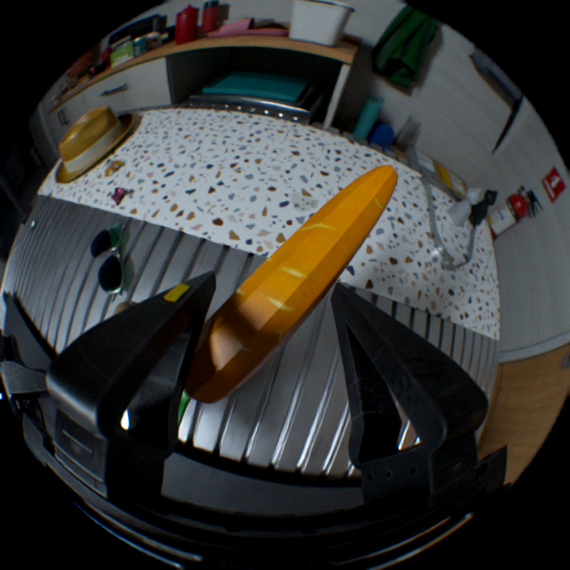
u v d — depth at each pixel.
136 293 0.264
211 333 0.082
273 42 0.307
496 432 0.333
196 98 0.577
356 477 0.219
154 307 0.058
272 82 0.638
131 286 0.267
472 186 0.883
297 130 0.402
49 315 0.220
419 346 0.055
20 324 0.169
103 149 0.329
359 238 0.083
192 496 0.163
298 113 0.569
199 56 0.478
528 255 0.447
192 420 0.227
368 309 0.075
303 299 0.081
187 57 0.429
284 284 0.080
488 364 0.297
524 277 0.465
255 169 0.349
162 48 0.311
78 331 0.229
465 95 0.431
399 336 0.060
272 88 0.614
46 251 0.251
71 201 0.292
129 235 0.288
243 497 0.175
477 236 0.395
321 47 0.301
